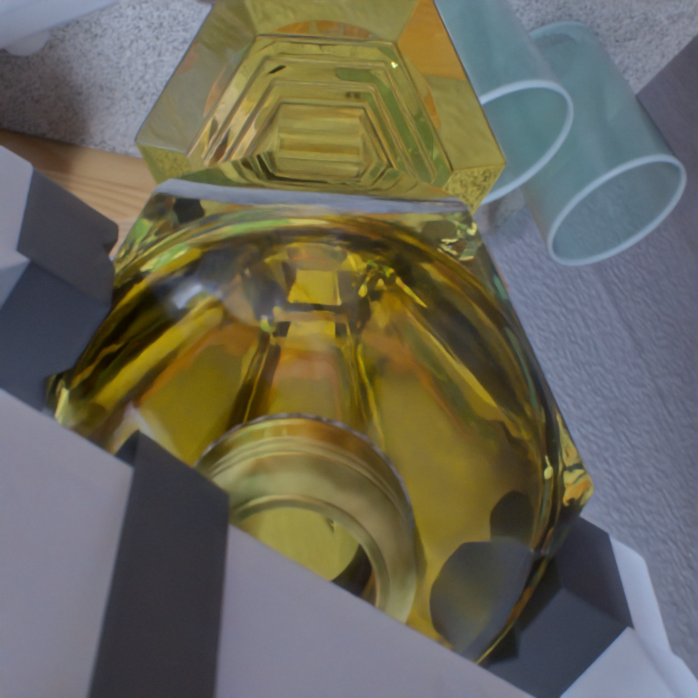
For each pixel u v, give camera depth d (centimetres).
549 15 85.3
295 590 11.3
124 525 10.1
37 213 14.5
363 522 14.1
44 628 9.4
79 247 14.6
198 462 14.9
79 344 14.4
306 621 11.1
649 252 130.3
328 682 10.8
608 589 16.6
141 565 9.9
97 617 9.7
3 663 9.0
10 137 74.3
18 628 9.2
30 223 14.3
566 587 16.1
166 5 72.0
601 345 114.5
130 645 9.1
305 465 14.0
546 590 16.3
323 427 14.7
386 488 14.4
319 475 14.0
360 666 11.1
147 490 10.7
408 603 14.5
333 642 11.1
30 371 14.5
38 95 73.0
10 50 66.1
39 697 9.0
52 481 10.3
